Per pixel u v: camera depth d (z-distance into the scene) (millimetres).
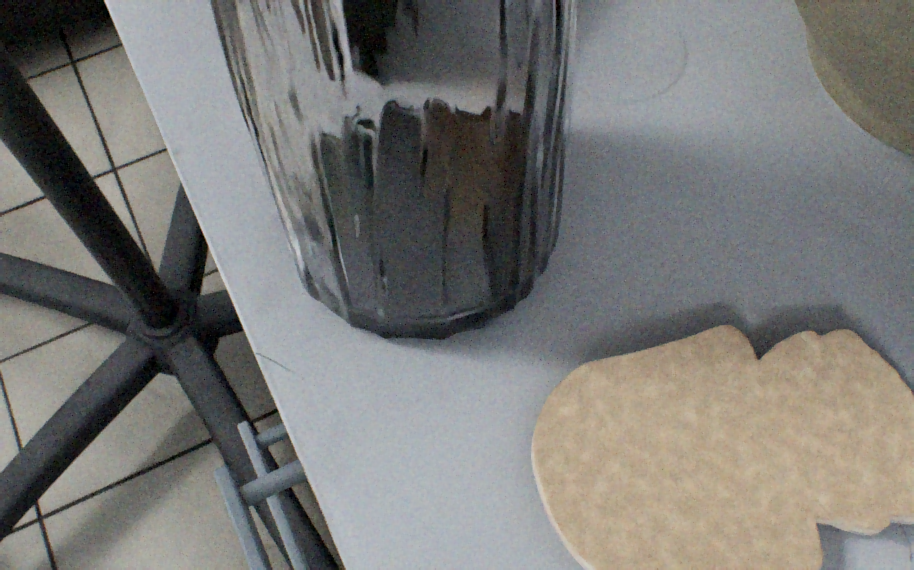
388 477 236
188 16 309
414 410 244
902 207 269
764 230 267
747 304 256
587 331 253
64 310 972
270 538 978
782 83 291
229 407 901
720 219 269
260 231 270
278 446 1024
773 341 251
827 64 278
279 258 266
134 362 922
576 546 218
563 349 251
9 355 1082
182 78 297
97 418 907
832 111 286
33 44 1300
